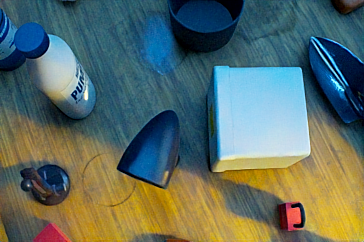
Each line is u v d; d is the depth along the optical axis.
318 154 0.605
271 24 0.660
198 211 0.590
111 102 0.634
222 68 0.515
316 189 0.592
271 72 0.515
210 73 0.641
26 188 0.489
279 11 0.665
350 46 0.647
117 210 0.593
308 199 0.589
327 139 0.610
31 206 0.597
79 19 0.671
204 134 0.618
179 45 0.654
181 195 0.596
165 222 0.587
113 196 0.598
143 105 0.631
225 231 0.581
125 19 0.669
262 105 0.504
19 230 0.588
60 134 0.623
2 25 0.549
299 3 0.669
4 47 0.581
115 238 0.583
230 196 0.594
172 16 0.578
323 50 0.634
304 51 0.647
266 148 0.491
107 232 0.585
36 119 0.630
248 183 0.598
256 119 0.500
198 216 0.588
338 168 0.599
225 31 0.579
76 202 0.597
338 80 0.624
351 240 0.571
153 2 0.675
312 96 0.628
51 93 0.499
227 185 0.598
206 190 0.597
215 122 0.507
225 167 0.552
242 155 0.490
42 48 0.434
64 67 0.484
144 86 0.639
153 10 0.671
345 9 0.641
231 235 0.580
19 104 0.637
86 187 0.602
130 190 0.600
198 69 0.643
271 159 0.510
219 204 0.591
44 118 0.630
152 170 0.449
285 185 0.595
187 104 0.630
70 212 0.594
